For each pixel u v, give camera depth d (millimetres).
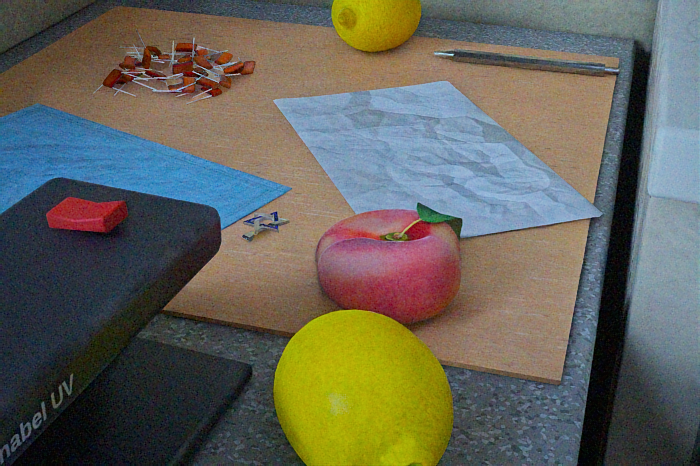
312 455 356
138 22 866
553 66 769
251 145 646
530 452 400
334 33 847
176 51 783
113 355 342
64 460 380
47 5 848
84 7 907
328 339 364
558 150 647
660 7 720
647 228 481
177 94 721
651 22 854
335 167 615
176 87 722
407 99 716
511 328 471
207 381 424
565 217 563
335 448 347
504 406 425
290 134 662
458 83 749
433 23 884
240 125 674
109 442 389
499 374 444
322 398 350
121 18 875
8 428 292
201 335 467
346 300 461
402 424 344
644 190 494
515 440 406
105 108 697
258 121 680
